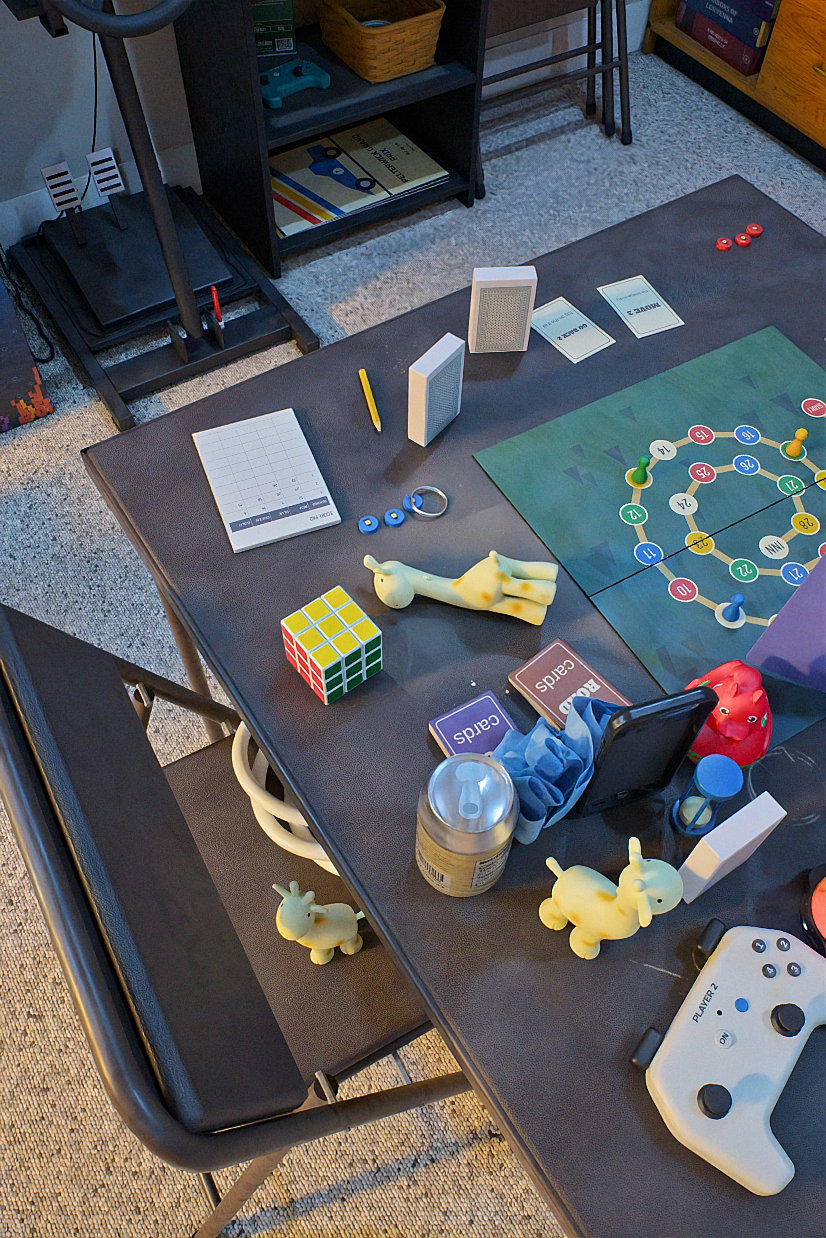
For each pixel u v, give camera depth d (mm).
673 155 2467
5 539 1770
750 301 1075
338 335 2080
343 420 966
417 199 2237
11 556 1749
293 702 794
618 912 610
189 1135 581
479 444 952
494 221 2305
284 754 769
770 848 734
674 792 757
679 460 941
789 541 890
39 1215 1202
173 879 734
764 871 724
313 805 748
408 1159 1243
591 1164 618
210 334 2013
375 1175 1232
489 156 2450
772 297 1080
